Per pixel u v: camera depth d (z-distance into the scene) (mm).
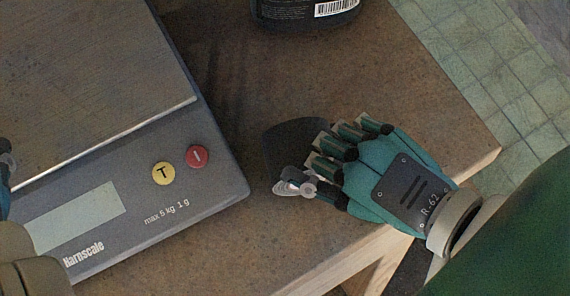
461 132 608
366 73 625
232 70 625
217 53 630
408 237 846
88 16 594
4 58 580
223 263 569
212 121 576
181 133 571
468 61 1303
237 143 602
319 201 587
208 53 630
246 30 638
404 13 1335
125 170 562
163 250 571
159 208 561
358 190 483
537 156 1243
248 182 591
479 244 98
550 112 1272
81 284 561
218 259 570
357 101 616
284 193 576
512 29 1328
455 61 1303
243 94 617
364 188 481
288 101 616
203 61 627
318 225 580
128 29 590
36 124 561
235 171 573
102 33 588
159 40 586
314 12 609
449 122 611
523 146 1249
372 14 645
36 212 549
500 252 87
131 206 559
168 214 562
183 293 560
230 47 632
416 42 636
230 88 619
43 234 547
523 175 1231
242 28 639
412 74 626
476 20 1333
